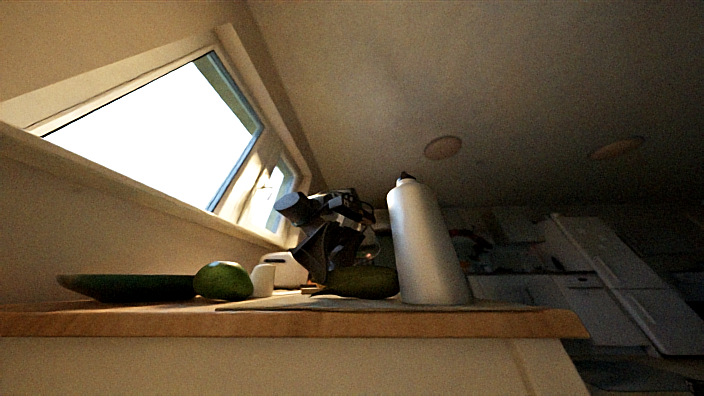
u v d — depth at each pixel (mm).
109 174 316
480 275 1970
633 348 1595
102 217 358
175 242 492
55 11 313
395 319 153
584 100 1337
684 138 1702
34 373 160
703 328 1566
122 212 388
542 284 1887
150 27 455
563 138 1689
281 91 1186
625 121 1516
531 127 1566
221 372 155
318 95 1285
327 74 1156
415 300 187
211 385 150
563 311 152
